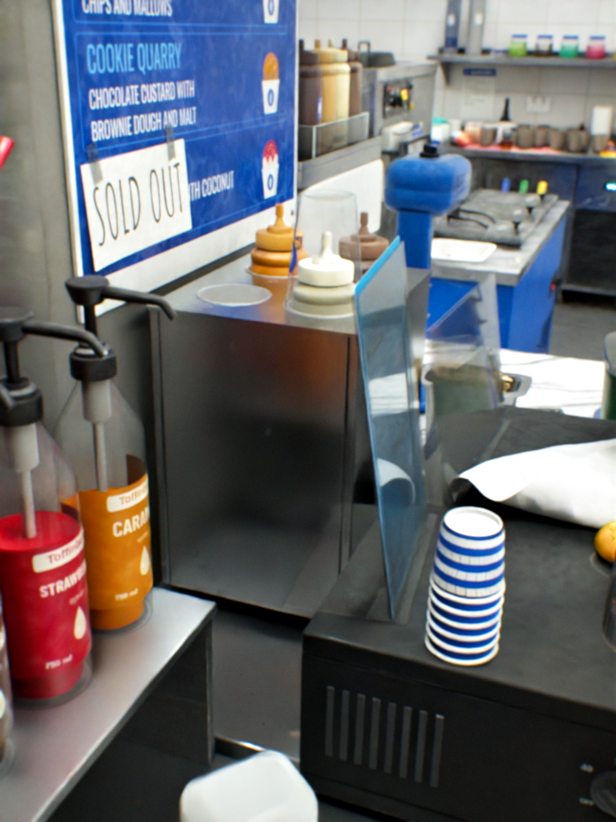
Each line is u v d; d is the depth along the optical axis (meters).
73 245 0.921
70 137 0.885
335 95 1.640
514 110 5.987
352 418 0.994
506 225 3.300
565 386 1.849
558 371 1.929
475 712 0.776
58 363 0.933
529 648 0.797
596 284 5.570
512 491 1.017
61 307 0.923
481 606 0.754
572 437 1.213
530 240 3.221
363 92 2.774
